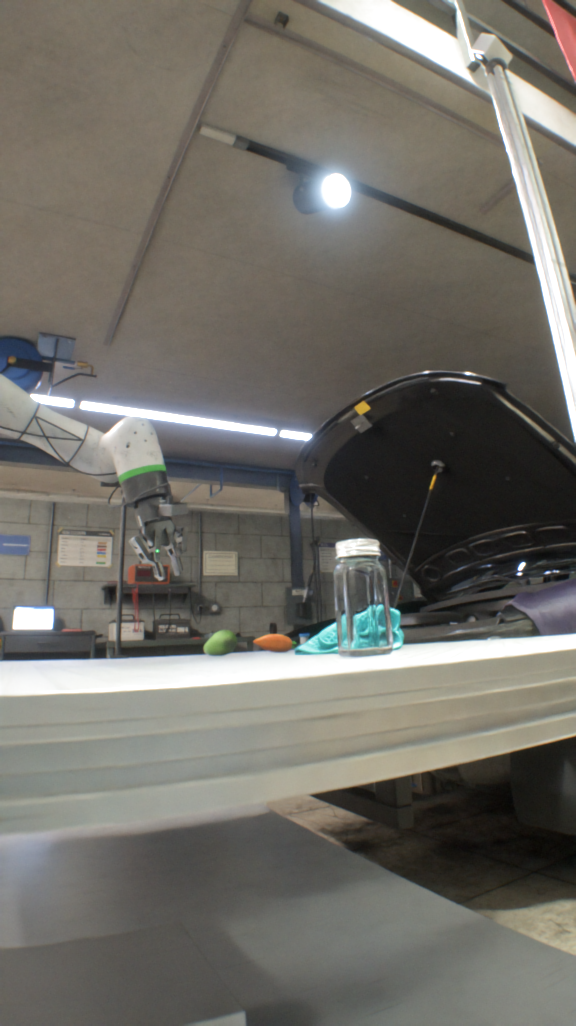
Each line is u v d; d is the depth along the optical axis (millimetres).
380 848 1971
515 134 597
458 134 1996
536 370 3915
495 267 2778
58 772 213
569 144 1985
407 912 1004
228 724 240
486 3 3087
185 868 1284
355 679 274
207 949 891
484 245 2613
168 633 4454
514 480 2259
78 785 221
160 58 1636
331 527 5833
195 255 2564
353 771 271
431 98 1840
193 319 3065
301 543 5602
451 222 2433
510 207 2375
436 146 2047
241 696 246
